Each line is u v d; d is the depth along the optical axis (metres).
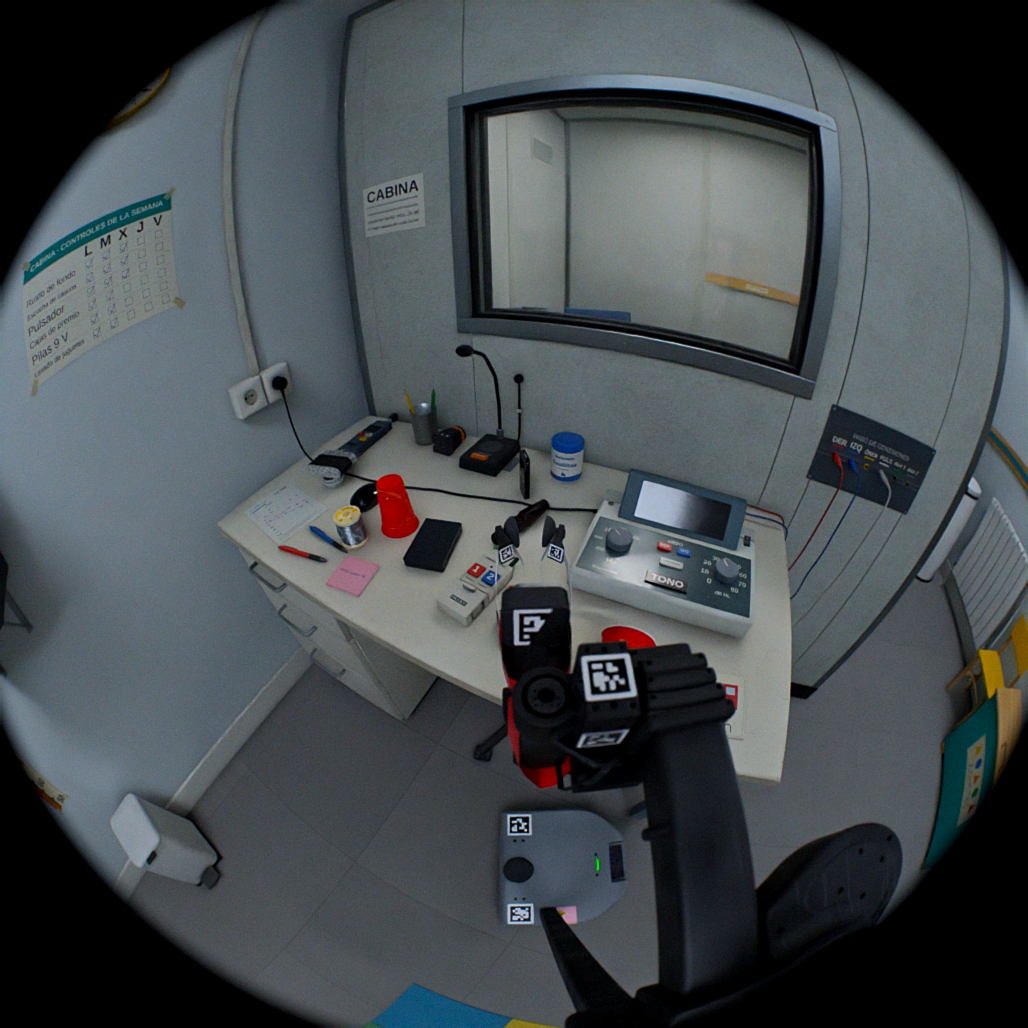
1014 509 0.633
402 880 0.677
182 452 0.684
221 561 0.855
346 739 1.038
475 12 0.299
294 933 0.427
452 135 0.573
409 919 0.571
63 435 0.363
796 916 0.065
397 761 0.996
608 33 0.292
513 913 0.531
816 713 0.981
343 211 0.796
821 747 0.868
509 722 0.280
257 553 0.694
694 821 0.137
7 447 0.204
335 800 0.860
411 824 0.831
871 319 0.443
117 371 0.461
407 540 0.728
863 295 0.428
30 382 0.237
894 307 0.396
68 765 0.254
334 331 1.018
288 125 0.519
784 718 0.404
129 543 0.578
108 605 0.520
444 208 0.708
